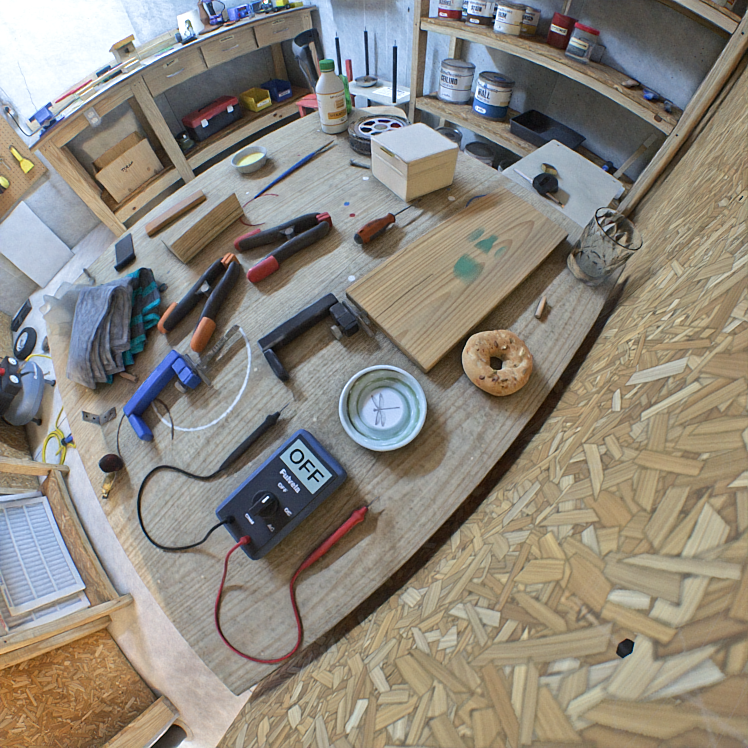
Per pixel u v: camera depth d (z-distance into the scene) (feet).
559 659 0.247
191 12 3.042
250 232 1.353
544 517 0.591
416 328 1.164
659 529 0.282
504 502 0.861
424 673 0.413
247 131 5.528
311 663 0.808
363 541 0.959
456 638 0.454
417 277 1.247
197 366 1.141
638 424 0.512
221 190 1.609
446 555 0.881
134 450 1.062
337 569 0.924
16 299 4.515
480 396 1.131
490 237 1.330
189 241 1.326
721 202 0.625
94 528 3.131
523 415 1.101
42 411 3.764
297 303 1.285
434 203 1.497
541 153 2.420
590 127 3.038
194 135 5.053
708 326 0.445
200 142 5.167
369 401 1.103
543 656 0.271
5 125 2.143
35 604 1.703
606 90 1.917
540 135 3.013
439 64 3.795
